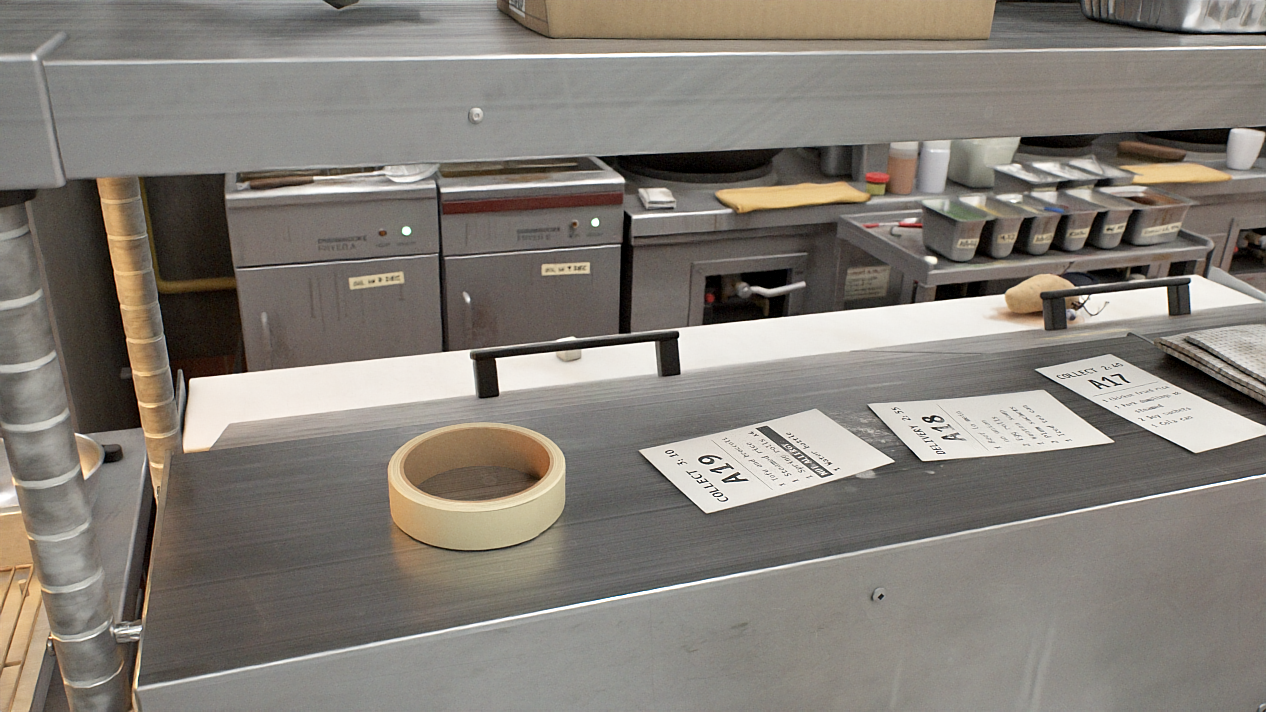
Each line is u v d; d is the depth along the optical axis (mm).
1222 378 701
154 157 354
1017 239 2222
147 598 459
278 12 492
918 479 578
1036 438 627
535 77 387
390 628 445
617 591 474
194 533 506
